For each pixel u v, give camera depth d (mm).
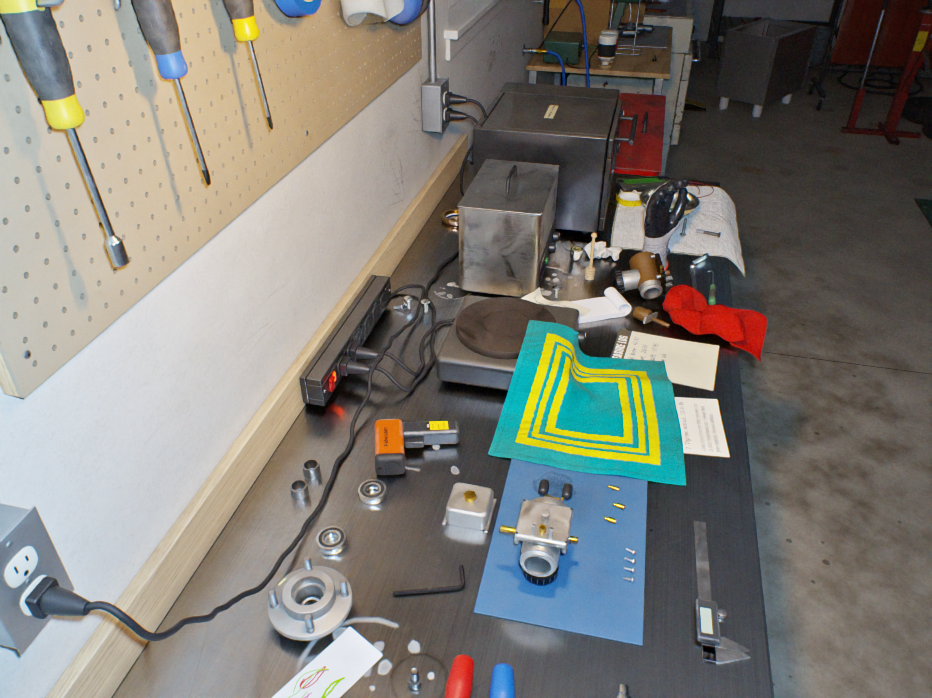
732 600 944
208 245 946
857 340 3019
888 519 2229
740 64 5289
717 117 5405
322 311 1344
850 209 4075
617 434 1202
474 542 1022
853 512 2252
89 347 757
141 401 854
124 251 659
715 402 1267
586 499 1083
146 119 758
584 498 1085
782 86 5392
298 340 1258
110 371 794
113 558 843
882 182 4391
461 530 1040
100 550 818
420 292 1580
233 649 887
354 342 1334
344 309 1387
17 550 629
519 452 1164
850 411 2647
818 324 3118
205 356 976
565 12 3404
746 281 3419
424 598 946
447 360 1277
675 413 1245
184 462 961
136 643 871
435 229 1834
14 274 620
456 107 2096
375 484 1098
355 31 1255
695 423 1226
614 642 895
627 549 1003
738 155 4764
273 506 1077
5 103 588
